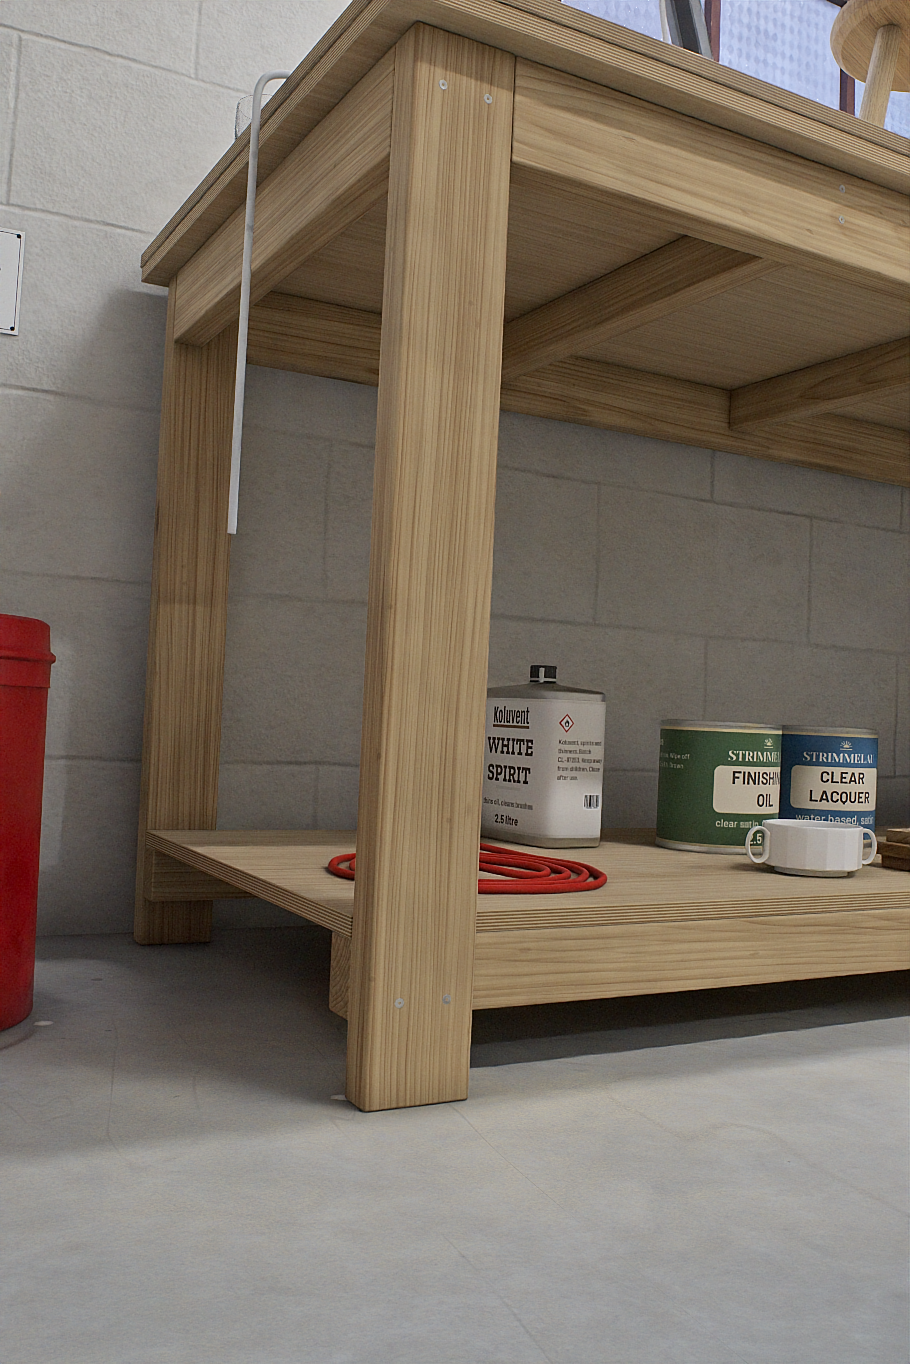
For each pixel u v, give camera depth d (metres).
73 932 1.512
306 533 1.663
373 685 0.916
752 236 1.080
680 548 1.971
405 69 0.928
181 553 1.490
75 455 1.515
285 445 1.648
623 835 1.687
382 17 0.914
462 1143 0.839
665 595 1.956
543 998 1.012
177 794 1.487
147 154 1.557
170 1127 0.841
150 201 1.559
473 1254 0.663
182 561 1.491
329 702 1.678
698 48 1.413
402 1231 0.689
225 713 1.608
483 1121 0.887
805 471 2.104
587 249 1.361
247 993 1.250
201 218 1.320
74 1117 0.850
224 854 1.267
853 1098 0.977
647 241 1.329
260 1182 0.751
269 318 1.544
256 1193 0.734
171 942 1.483
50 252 1.499
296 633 1.656
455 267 0.930
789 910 1.145
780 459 1.980
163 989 1.248
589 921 1.035
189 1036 1.077
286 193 1.151
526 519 1.831
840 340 1.633
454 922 0.929
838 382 1.704
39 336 1.494
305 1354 0.549
